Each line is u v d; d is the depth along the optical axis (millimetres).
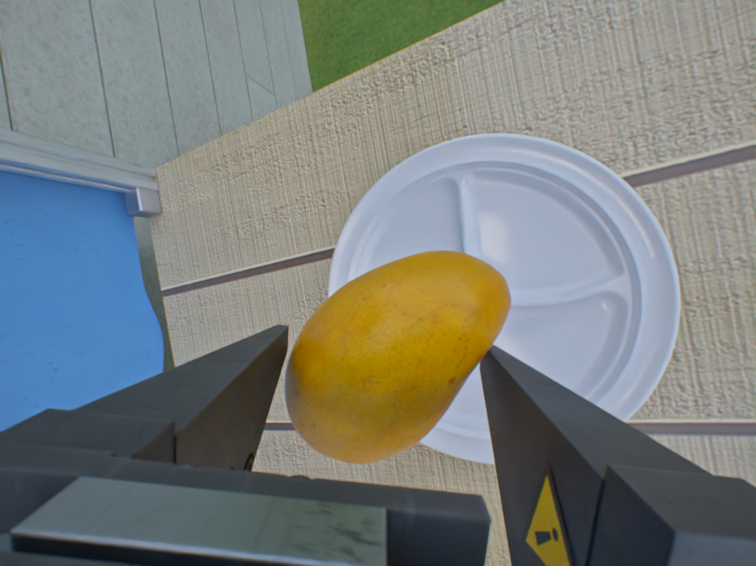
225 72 761
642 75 225
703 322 220
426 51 280
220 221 382
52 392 331
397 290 105
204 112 685
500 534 280
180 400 73
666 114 221
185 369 88
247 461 100
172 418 67
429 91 281
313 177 330
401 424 115
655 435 234
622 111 230
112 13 539
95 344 366
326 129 321
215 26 754
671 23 217
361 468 329
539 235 247
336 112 316
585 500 64
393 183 275
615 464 65
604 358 234
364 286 112
